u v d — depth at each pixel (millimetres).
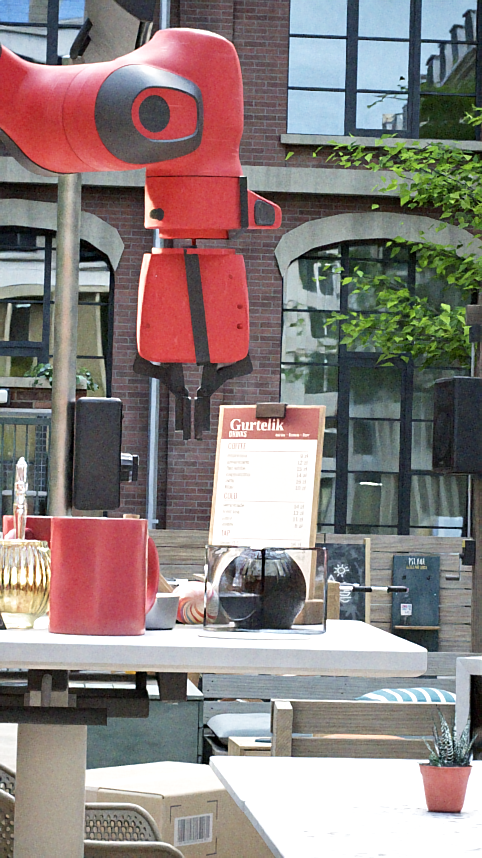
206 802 6229
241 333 2264
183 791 6166
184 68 2215
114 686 10392
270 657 1954
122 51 3314
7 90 2226
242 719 10175
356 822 3707
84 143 2184
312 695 10714
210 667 1952
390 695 10249
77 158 2210
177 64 2211
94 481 3309
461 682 6371
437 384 13440
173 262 2254
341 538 18290
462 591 18347
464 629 18341
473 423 13228
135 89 2162
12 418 18113
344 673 1959
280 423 2461
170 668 1952
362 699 10463
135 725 9987
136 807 4634
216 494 2480
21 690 2216
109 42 3322
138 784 6292
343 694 10726
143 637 2053
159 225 2244
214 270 2256
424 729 7595
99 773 6546
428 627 18130
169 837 6102
